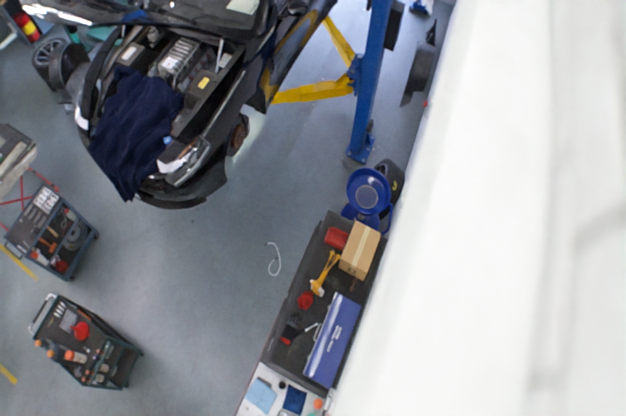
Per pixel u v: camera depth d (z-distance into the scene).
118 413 3.235
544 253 0.348
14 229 3.169
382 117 4.931
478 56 0.477
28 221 3.213
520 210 0.370
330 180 4.471
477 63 0.470
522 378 0.294
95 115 2.922
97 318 3.512
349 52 3.965
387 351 0.307
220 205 4.289
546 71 0.474
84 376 2.626
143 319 3.670
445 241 0.353
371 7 2.921
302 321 2.466
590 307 0.246
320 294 2.514
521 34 0.509
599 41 0.364
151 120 2.848
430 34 5.625
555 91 0.450
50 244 3.471
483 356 0.304
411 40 5.688
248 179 4.452
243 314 3.743
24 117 4.892
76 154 4.587
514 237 0.356
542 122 0.429
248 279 3.910
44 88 5.162
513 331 0.313
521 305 0.324
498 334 0.312
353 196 3.058
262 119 4.864
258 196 4.353
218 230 4.150
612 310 0.221
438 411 0.284
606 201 0.269
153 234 4.103
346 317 2.400
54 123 4.834
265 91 3.180
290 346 2.381
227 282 3.888
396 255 0.675
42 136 4.727
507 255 0.347
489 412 0.282
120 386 3.232
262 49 2.933
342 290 2.566
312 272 2.620
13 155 3.455
